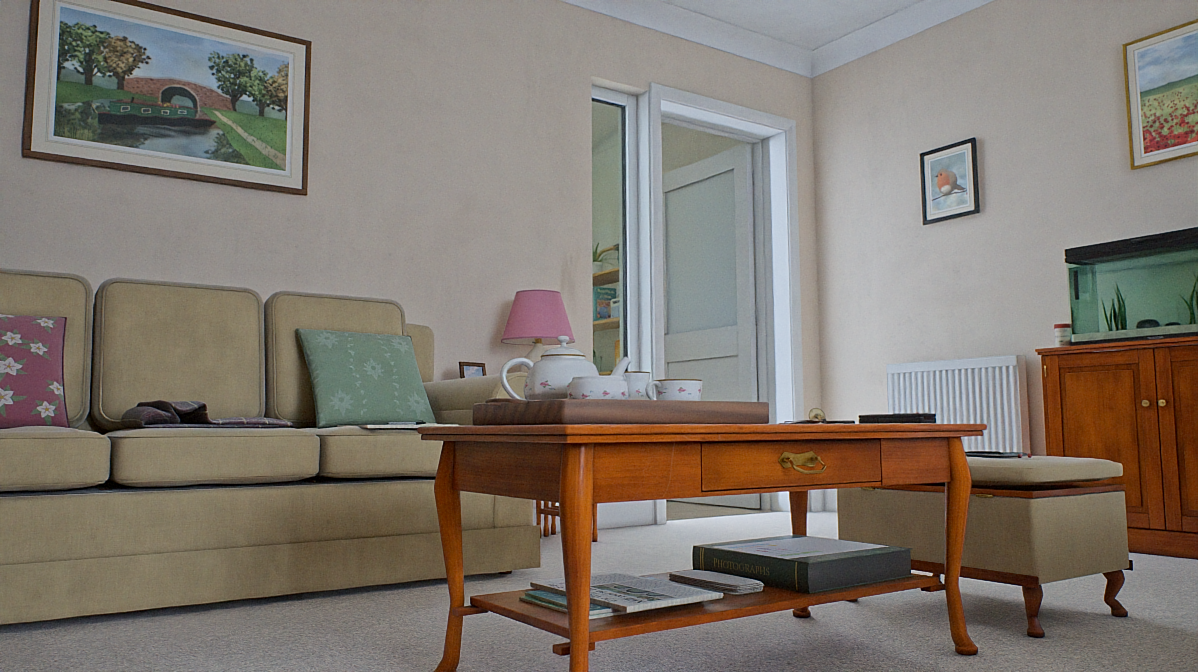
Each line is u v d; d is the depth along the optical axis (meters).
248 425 2.405
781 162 4.928
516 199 3.919
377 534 2.489
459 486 1.605
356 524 2.459
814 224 4.987
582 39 4.195
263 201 3.308
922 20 4.464
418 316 3.613
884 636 1.921
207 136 3.199
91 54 3.012
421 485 2.577
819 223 4.969
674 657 1.756
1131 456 3.176
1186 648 1.803
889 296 4.558
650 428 1.328
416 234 3.639
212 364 2.824
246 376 2.880
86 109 2.990
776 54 4.898
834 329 4.842
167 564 2.184
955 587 1.779
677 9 4.437
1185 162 3.456
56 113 2.939
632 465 1.356
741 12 4.490
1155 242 3.167
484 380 2.848
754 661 1.722
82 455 2.100
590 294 4.096
